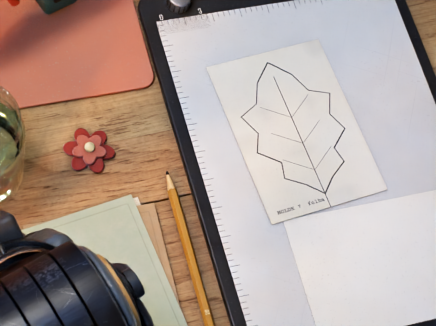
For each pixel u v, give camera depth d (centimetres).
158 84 99.2
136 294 58.1
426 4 107.4
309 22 103.2
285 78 100.3
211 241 93.0
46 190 93.4
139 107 97.9
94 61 98.6
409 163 99.0
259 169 96.2
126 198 94.0
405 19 105.2
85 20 100.2
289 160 97.1
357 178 97.4
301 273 93.1
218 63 99.9
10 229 65.7
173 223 94.1
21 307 54.4
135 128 97.1
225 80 99.3
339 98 100.4
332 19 103.8
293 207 95.3
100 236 92.2
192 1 102.1
